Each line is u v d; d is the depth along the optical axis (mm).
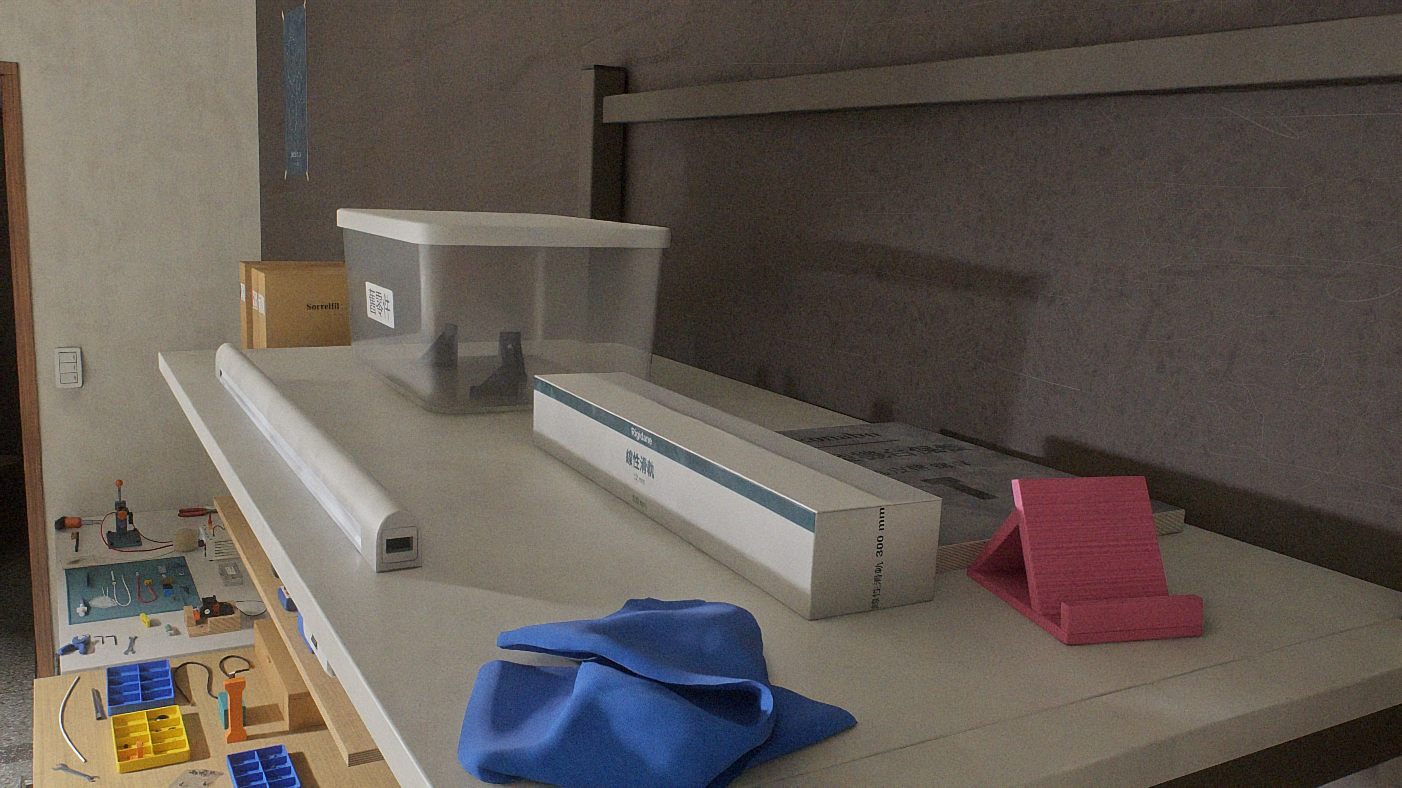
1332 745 469
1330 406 609
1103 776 390
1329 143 602
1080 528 523
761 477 545
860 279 955
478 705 401
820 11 984
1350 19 555
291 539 580
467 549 577
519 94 1603
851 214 961
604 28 1356
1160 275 698
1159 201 696
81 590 2850
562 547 587
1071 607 484
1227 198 656
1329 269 605
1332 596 563
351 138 2471
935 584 556
